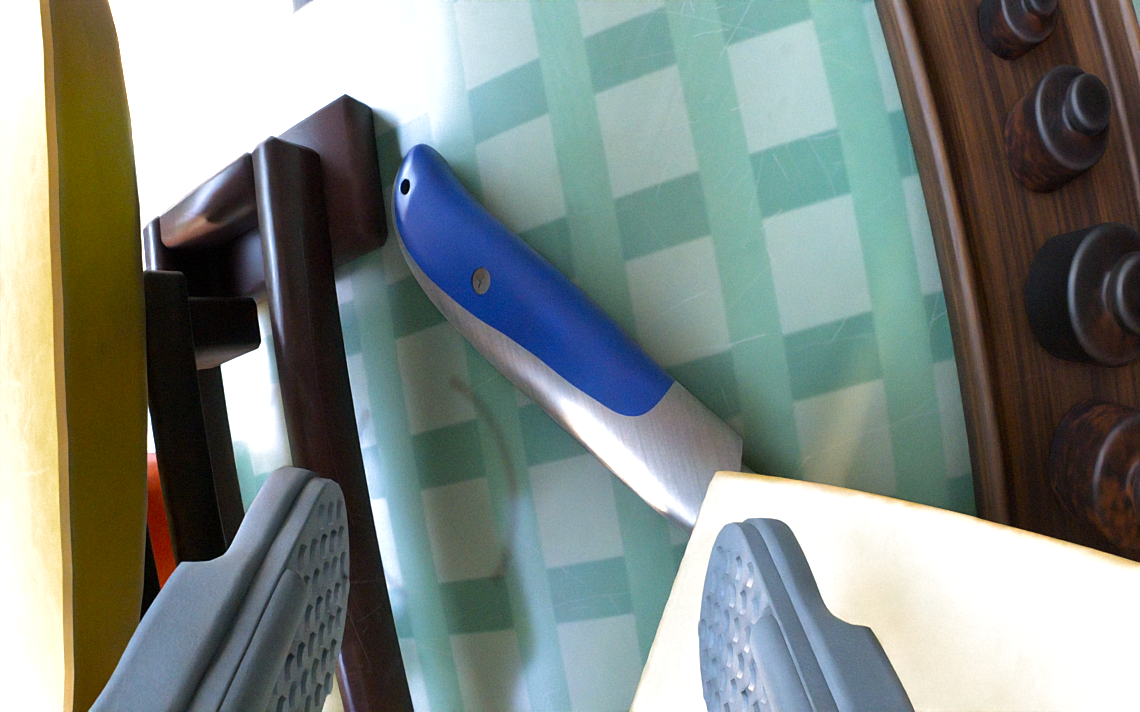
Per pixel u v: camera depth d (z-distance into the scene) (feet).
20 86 0.384
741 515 0.453
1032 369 0.540
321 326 0.689
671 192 0.670
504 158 0.729
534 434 0.734
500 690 0.768
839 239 0.617
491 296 0.660
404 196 0.691
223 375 0.899
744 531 0.297
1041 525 0.542
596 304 0.666
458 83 0.744
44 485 0.387
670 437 0.617
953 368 0.584
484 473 0.758
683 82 0.659
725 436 0.612
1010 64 0.529
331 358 0.698
